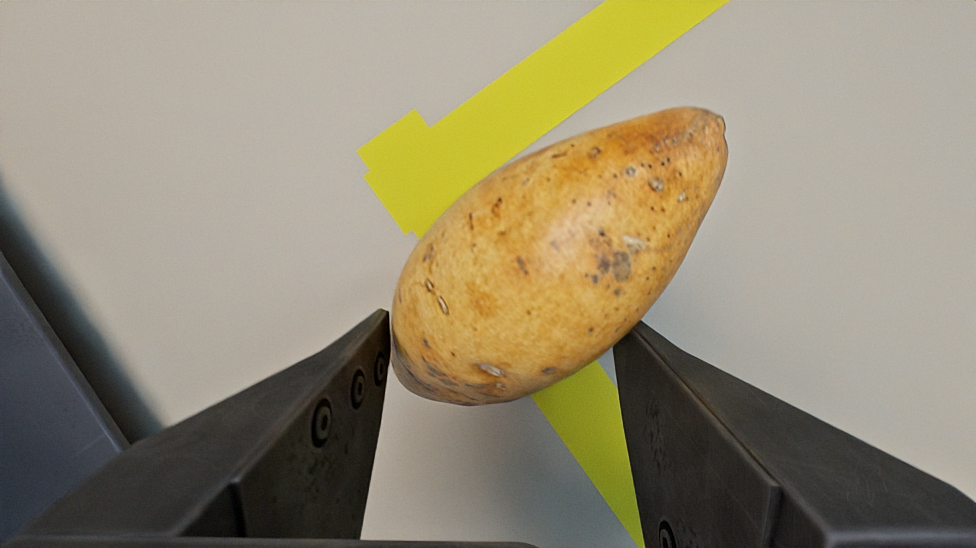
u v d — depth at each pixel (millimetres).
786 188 211
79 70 217
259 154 215
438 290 101
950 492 57
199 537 51
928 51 211
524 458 210
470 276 95
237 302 213
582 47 213
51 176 216
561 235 87
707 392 81
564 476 209
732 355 209
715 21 213
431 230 110
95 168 216
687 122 86
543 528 209
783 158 211
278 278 213
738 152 211
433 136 213
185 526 53
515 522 209
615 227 85
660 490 95
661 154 85
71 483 186
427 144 213
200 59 216
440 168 213
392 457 211
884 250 209
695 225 90
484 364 105
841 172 210
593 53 213
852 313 209
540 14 214
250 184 214
